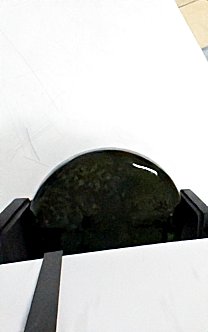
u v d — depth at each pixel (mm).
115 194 114
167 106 175
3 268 62
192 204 126
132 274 58
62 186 108
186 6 1086
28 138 148
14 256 96
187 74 180
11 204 112
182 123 177
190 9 1091
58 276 55
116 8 167
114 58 165
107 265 62
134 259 66
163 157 172
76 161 111
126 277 57
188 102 179
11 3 148
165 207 122
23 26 150
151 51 173
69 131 155
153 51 173
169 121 175
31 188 148
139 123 168
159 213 121
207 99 184
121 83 166
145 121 170
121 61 166
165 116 174
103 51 163
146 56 171
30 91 150
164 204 122
